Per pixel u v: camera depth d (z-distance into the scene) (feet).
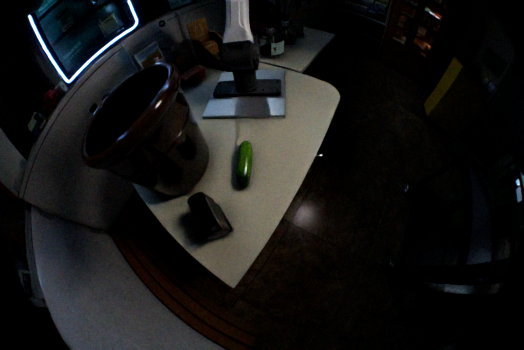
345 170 3.530
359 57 6.546
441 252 1.464
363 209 3.001
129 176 0.531
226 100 1.347
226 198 0.941
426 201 2.213
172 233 0.834
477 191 0.742
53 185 0.676
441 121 3.520
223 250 0.781
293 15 3.764
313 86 1.419
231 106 1.299
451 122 3.104
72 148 0.927
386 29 5.150
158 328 0.717
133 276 1.301
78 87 0.778
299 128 1.166
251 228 0.840
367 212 2.950
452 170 2.917
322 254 2.650
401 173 3.277
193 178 0.886
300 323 1.868
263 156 1.070
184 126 0.665
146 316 0.783
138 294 1.047
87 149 0.417
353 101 4.716
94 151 0.472
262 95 1.334
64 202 0.850
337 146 3.884
